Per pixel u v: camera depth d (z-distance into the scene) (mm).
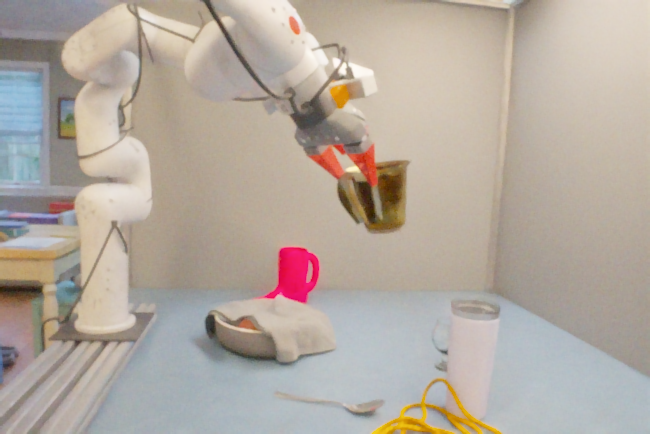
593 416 795
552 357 1062
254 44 444
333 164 677
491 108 1589
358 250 1579
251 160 1492
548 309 1327
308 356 1018
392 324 1257
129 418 730
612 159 1095
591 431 745
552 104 1333
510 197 1552
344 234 1566
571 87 1249
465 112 1577
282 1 450
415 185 1581
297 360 994
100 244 952
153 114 1431
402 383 906
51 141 4592
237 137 1477
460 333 761
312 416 769
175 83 1429
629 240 1036
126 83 965
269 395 834
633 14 1028
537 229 1395
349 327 1218
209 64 479
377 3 1490
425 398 815
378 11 1493
